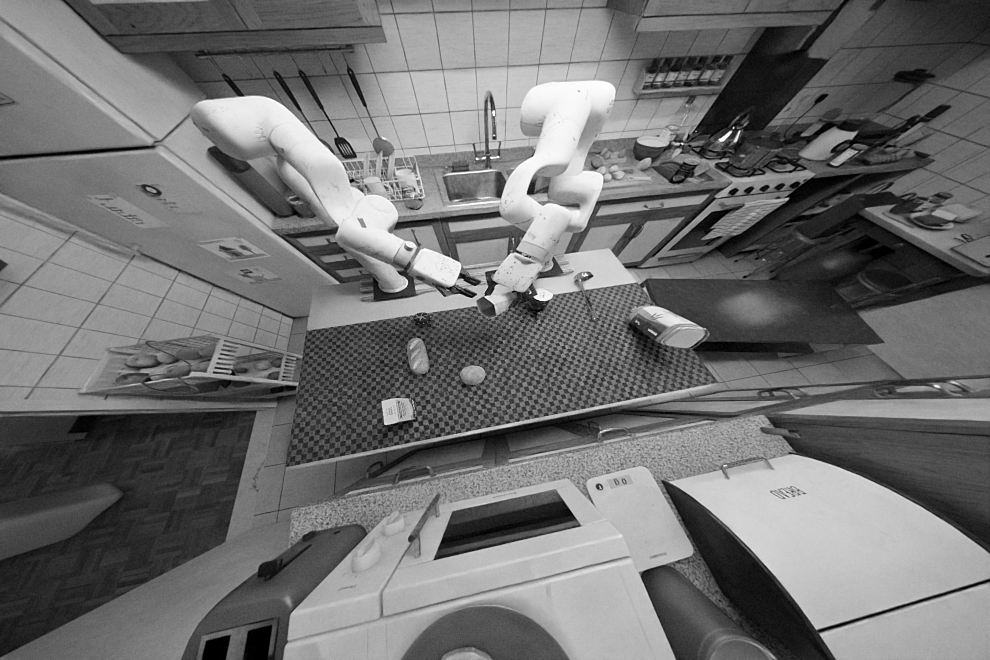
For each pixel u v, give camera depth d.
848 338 1.223
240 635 0.302
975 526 0.377
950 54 1.221
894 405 0.546
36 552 1.112
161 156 0.697
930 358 1.429
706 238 1.615
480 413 0.705
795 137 1.303
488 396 0.732
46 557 1.103
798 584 0.337
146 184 0.756
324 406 0.717
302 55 0.857
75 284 0.832
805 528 0.388
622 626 0.259
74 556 1.104
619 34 0.944
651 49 1.004
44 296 0.764
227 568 0.775
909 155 1.328
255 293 1.397
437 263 0.487
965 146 1.250
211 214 0.891
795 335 1.233
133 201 0.801
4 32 0.470
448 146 1.234
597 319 0.862
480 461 0.714
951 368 1.373
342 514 0.509
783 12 0.798
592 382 0.754
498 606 0.254
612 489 0.517
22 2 0.504
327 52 0.840
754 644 0.315
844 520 0.392
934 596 0.378
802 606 0.322
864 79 1.267
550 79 1.042
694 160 1.107
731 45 1.036
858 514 0.398
